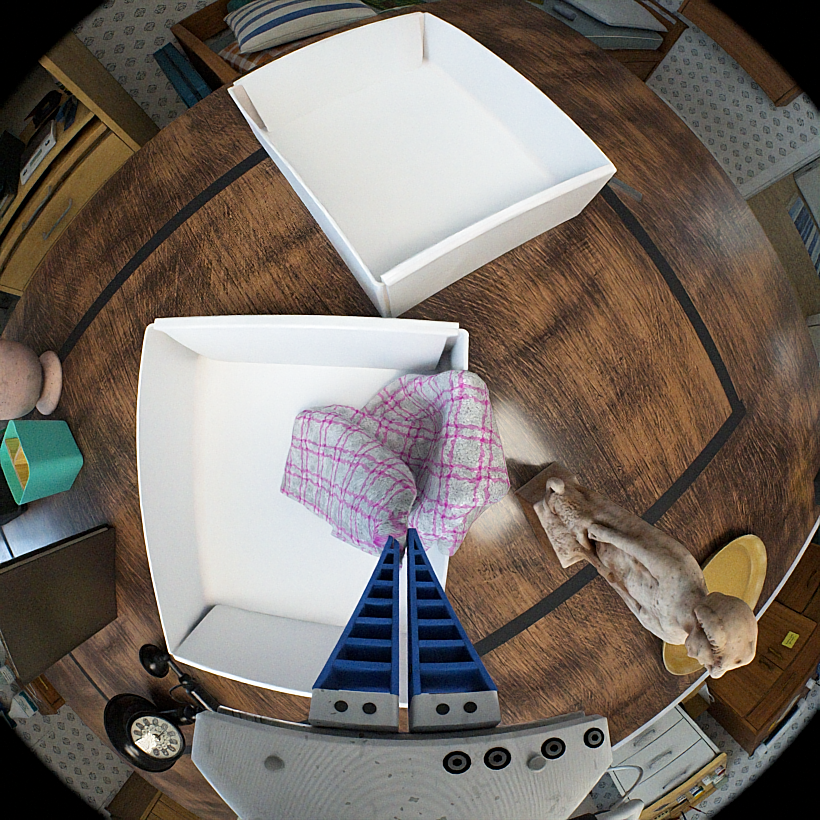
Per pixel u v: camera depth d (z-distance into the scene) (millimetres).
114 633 358
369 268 351
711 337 355
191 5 440
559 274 355
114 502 356
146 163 353
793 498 357
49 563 224
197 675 358
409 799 55
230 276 355
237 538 353
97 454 356
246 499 353
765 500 357
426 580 155
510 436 356
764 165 796
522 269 355
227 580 354
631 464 356
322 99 338
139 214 354
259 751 64
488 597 357
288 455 336
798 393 355
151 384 270
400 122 350
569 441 356
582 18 660
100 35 286
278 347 295
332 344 285
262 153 353
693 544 357
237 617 336
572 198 280
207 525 353
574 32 351
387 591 144
